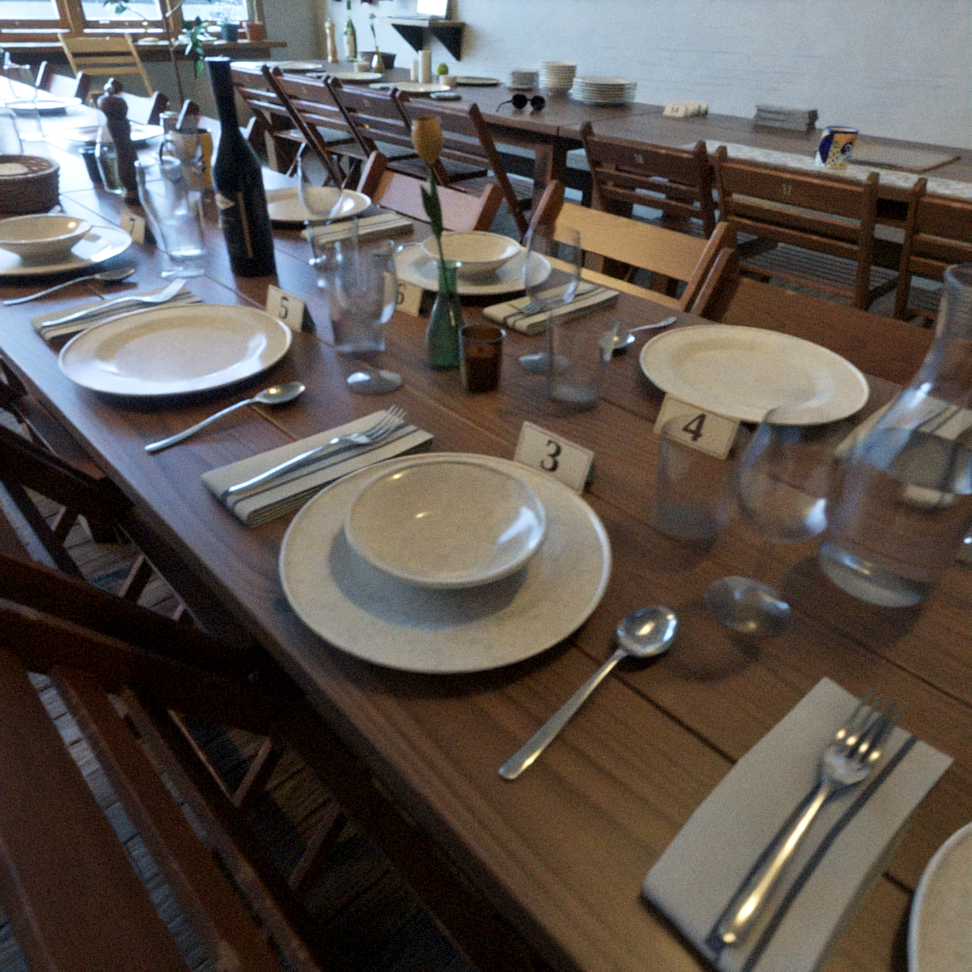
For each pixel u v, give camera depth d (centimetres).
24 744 46.5
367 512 57.4
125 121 139.3
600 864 39.1
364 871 111.6
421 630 50.5
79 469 116.6
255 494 64.0
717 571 59.2
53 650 59.1
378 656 48.0
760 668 50.8
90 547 172.4
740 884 37.3
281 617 53.4
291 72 362.6
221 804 58.1
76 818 43.5
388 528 58.0
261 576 57.0
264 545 60.2
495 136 286.3
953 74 306.5
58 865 38.9
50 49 462.4
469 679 49.2
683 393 81.1
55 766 46.7
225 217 108.7
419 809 43.3
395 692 48.1
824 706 46.6
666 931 36.4
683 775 43.7
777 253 238.3
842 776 41.4
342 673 49.3
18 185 135.1
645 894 37.4
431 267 117.5
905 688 49.8
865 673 50.7
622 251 143.6
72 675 59.8
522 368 89.8
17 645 56.6
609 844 40.0
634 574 58.6
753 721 47.1
